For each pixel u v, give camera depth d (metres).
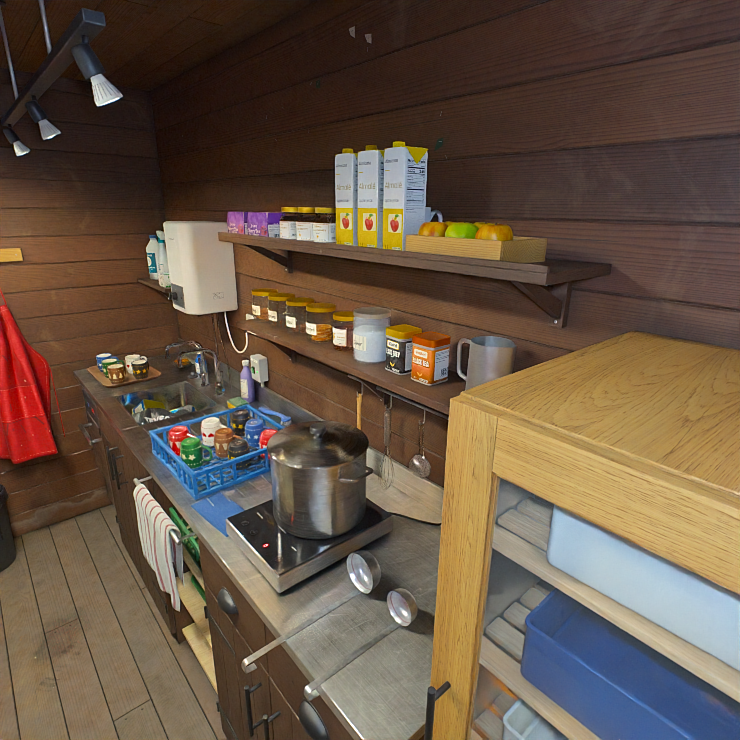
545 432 0.498
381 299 1.465
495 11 1.005
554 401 0.571
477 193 1.128
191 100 2.194
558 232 0.997
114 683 1.864
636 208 0.876
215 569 1.319
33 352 2.486
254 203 1.942
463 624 0.649
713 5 0.737
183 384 2.496
